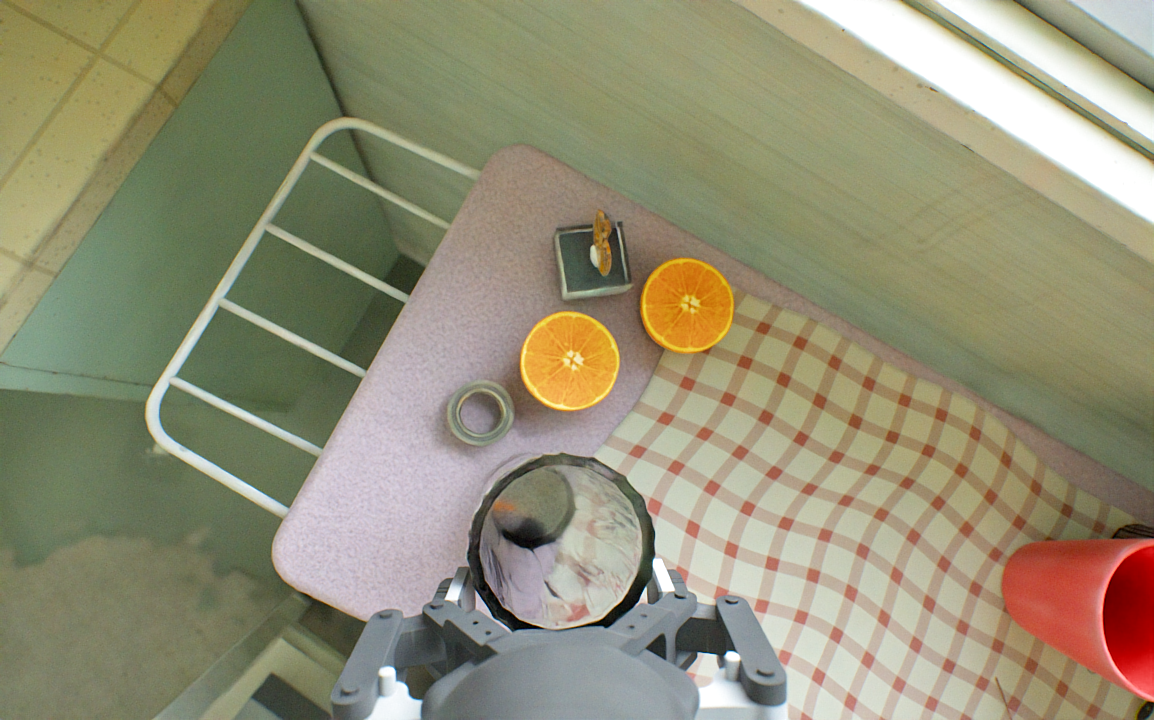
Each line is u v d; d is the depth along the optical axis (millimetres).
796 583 484
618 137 528
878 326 614
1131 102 300
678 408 483
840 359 509
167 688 1180
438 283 464
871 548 497
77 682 1158
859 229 481
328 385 1283
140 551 1197
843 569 491
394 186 962
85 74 432
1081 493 532
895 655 491
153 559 1199
